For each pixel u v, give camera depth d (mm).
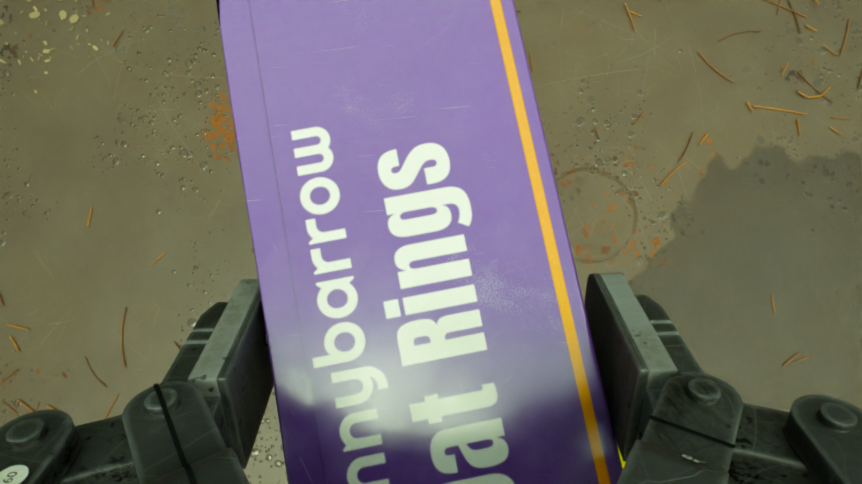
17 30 439
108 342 405
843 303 417
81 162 425
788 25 449
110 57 437
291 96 130
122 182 423
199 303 410
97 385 401
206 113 432
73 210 419
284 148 128
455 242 126
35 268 412
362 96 130
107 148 426
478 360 122
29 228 417
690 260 420
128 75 435
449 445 119
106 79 434
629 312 121
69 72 435
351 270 124
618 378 118
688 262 420
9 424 94
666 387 100
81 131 428
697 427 92
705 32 447
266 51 132
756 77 442
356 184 127
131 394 400
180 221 419
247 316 121
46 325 406
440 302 124
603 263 419
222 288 412
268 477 393
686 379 101
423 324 123
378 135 129
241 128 129
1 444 90
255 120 130
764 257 421
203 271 414
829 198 428
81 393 400
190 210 420
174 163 425
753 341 412
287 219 126
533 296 124
